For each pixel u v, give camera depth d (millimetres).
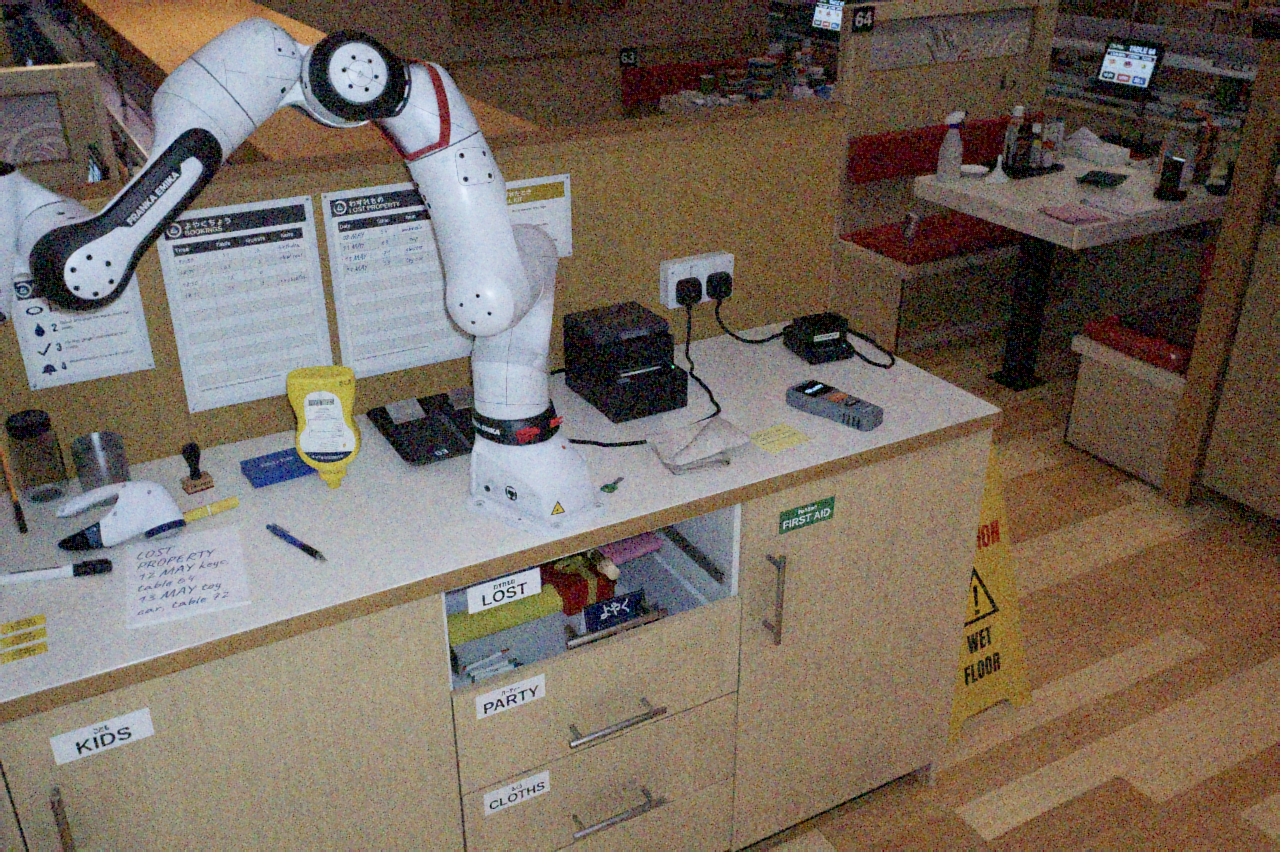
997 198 3882
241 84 1388
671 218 2161
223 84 1380
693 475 1795
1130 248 4617
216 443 1898
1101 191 3952
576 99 5774
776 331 2332
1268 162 2983
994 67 4648
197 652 1419
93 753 1422
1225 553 3215
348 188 1841
